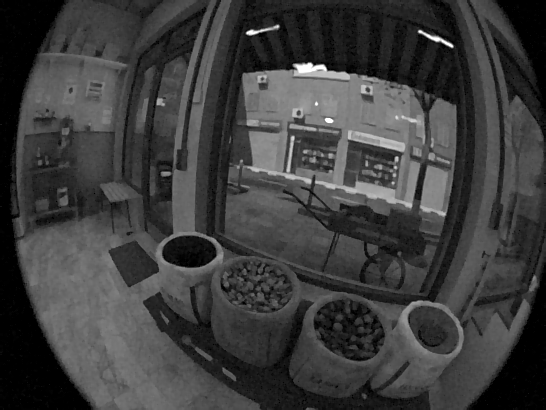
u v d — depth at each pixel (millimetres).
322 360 387
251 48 2549
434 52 1287
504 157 318
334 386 380
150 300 719
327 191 8022
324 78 10979
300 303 924
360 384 366
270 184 7223
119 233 1528
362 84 10033
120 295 802
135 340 560
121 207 2047
